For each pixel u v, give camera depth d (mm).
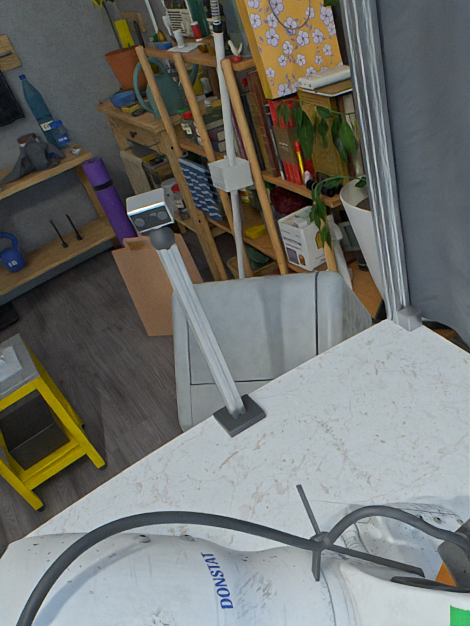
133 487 724
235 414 747
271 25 1120
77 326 2613
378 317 1502
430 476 668
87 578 162
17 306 2887
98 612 159
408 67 541
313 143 1203
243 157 1582
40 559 160
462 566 249
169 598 173
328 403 761
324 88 1160
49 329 2652
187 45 1526
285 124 1191
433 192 654
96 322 2600
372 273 1386
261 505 676
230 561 200
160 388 2188
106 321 2587
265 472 705
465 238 646
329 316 926
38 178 2357
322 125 1155
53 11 2248
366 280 1666
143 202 491
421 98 560
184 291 582
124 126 2229
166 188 2400
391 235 718
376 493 663
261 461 717
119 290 2758
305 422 746
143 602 168
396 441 705
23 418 1818
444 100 531
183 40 1509
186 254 2141
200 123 1600
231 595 188
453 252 697
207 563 191
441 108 544
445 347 800
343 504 660
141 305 2295
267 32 1127
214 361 670
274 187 1935
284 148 1369
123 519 158
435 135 583
